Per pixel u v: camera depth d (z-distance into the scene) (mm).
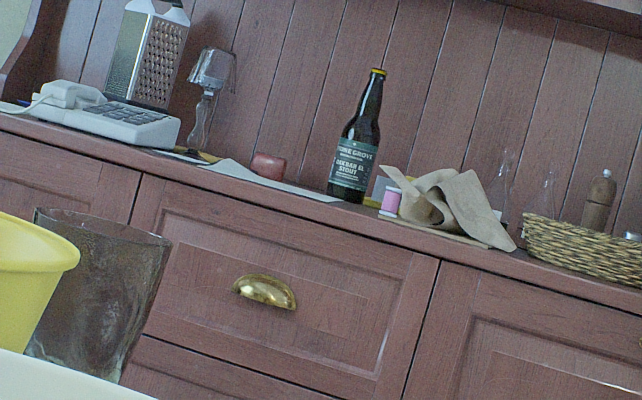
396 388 1831
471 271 1805
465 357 1814
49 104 2003
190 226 1922
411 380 1825
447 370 1812
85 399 375
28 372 377
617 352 1751
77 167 1964
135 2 2248
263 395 1882
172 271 1922
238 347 1893
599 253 1836
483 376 1801
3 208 1998
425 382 1820
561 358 1776
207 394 1913
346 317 1852
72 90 2027
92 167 1957
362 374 1846
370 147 2095
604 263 1870
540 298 1780
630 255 1829
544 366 1778
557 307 1773
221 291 1902
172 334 1920
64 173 1970
